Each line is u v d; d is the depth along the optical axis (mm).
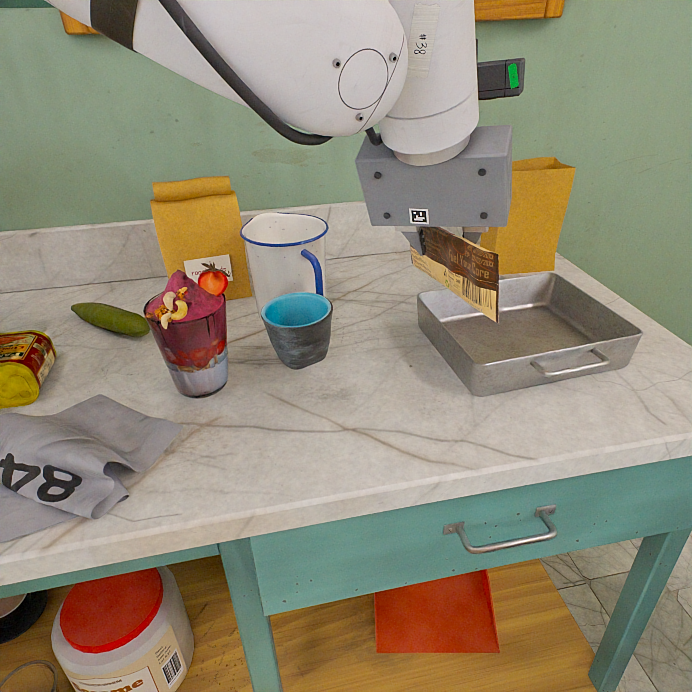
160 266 899
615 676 902
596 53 880
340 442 552
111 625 846
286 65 251
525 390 618
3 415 522
